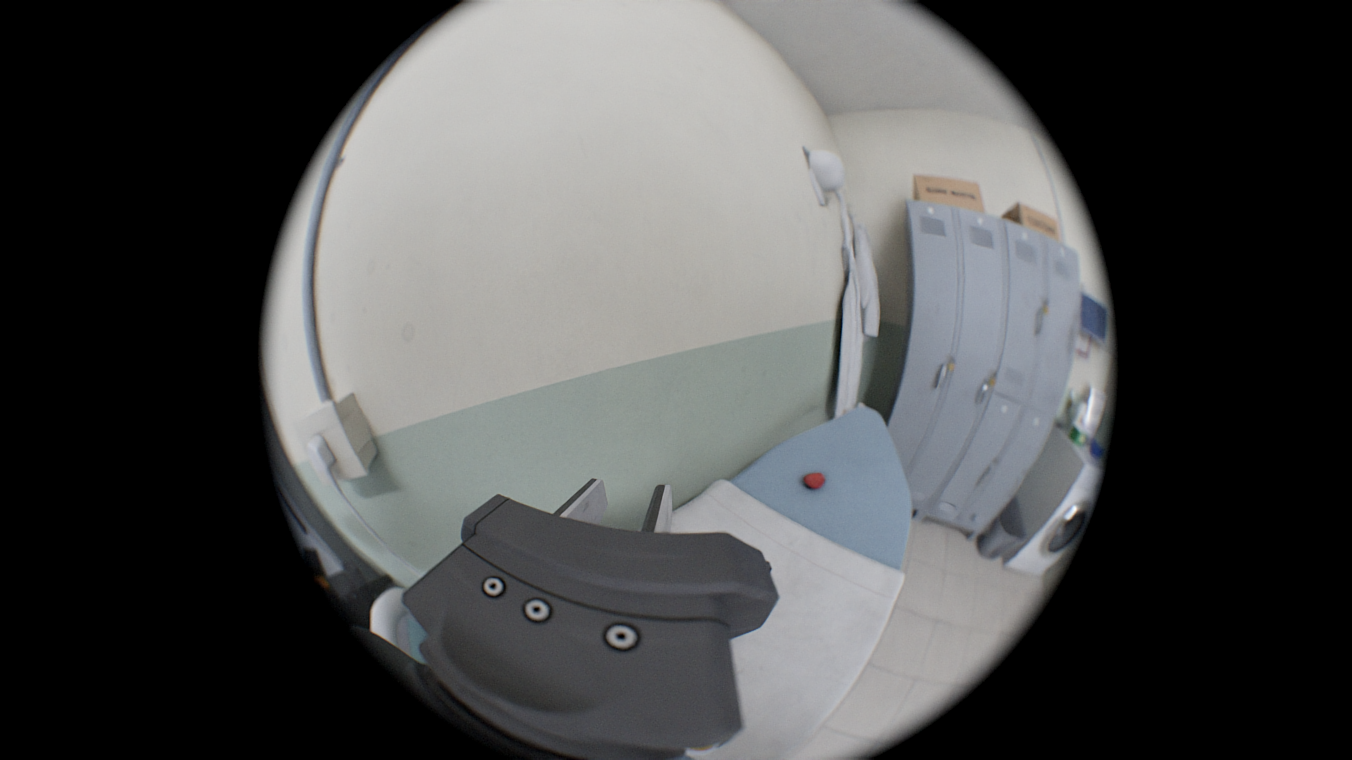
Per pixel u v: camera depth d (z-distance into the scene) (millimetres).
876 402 1213
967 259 291
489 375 161
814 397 813
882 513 204
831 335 811
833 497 276
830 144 667
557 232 172
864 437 407
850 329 818
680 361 321
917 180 353
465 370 141
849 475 312
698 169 248
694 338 327
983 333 304
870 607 74
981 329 312
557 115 99
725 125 242
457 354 131
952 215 269
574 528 51
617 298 239
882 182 683
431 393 112
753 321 410
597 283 219
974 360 368
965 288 349
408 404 88
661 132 189
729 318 365
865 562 139
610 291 232
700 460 410
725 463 473
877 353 1161
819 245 581
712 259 312
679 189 242
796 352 576
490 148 74
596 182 175
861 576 123
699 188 261
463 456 142
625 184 197
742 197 318
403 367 82
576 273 201
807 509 268
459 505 130
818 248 577
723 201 295
